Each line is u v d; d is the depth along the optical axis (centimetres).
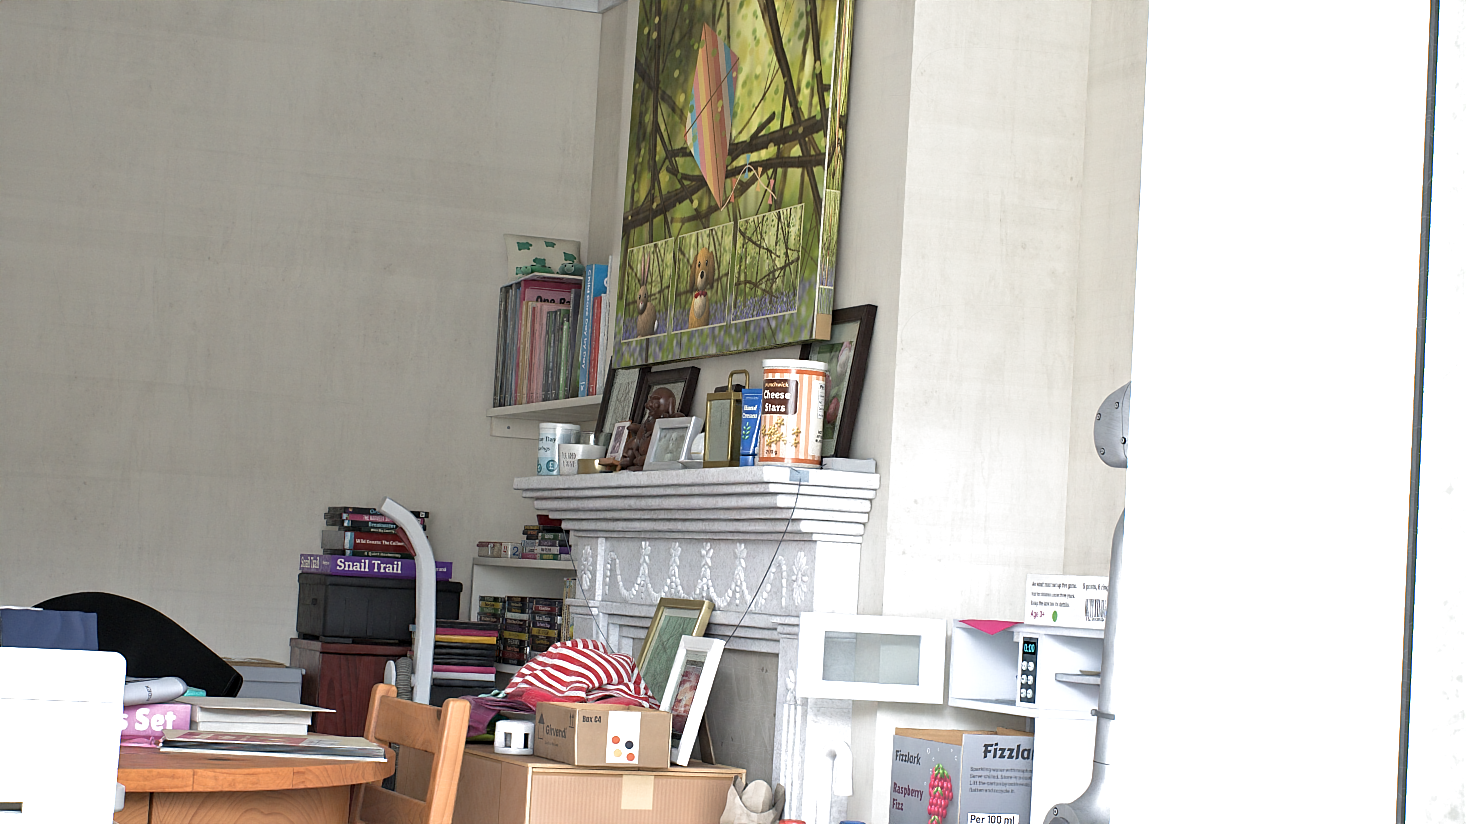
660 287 512.6
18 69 618.3
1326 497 155.7
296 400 638.1
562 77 664.1
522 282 639.0
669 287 508.2
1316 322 156.8
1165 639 163.6
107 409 622.6
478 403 653.7
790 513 429.2
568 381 603.2
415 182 650.1
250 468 633.7
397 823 414.7
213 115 633.6
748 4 484.9
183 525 627.8
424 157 651.1
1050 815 242.5
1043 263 438.9
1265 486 155.2
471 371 653.3
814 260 447.7
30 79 619.1
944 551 430.8
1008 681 424.2
